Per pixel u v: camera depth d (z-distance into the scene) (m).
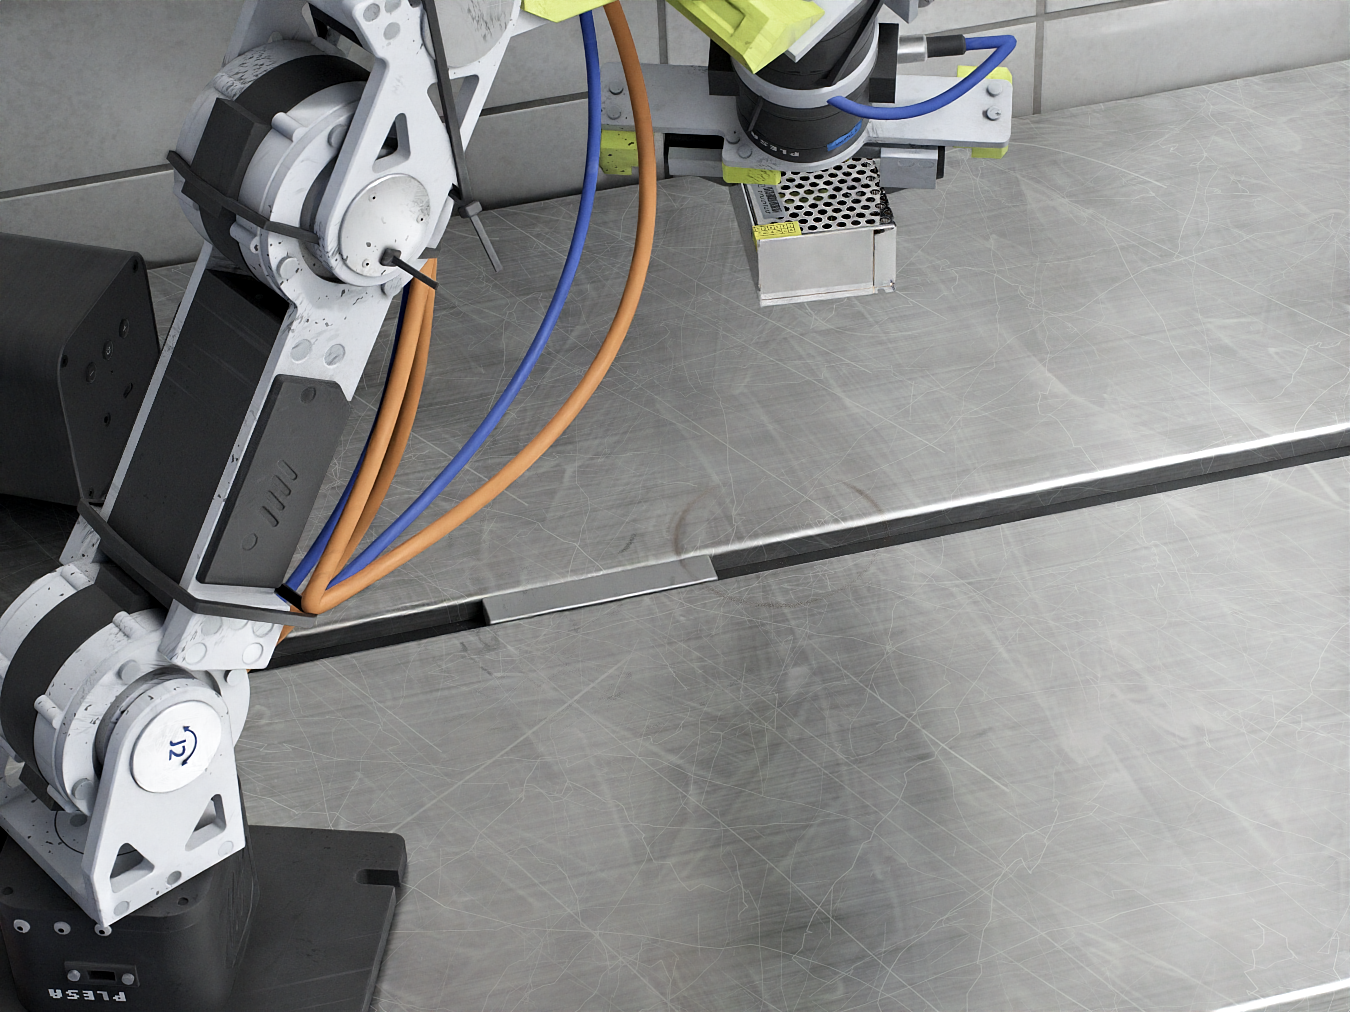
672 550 1.369
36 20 1.492
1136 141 1.606
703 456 1.420
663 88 1.263
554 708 1.294
